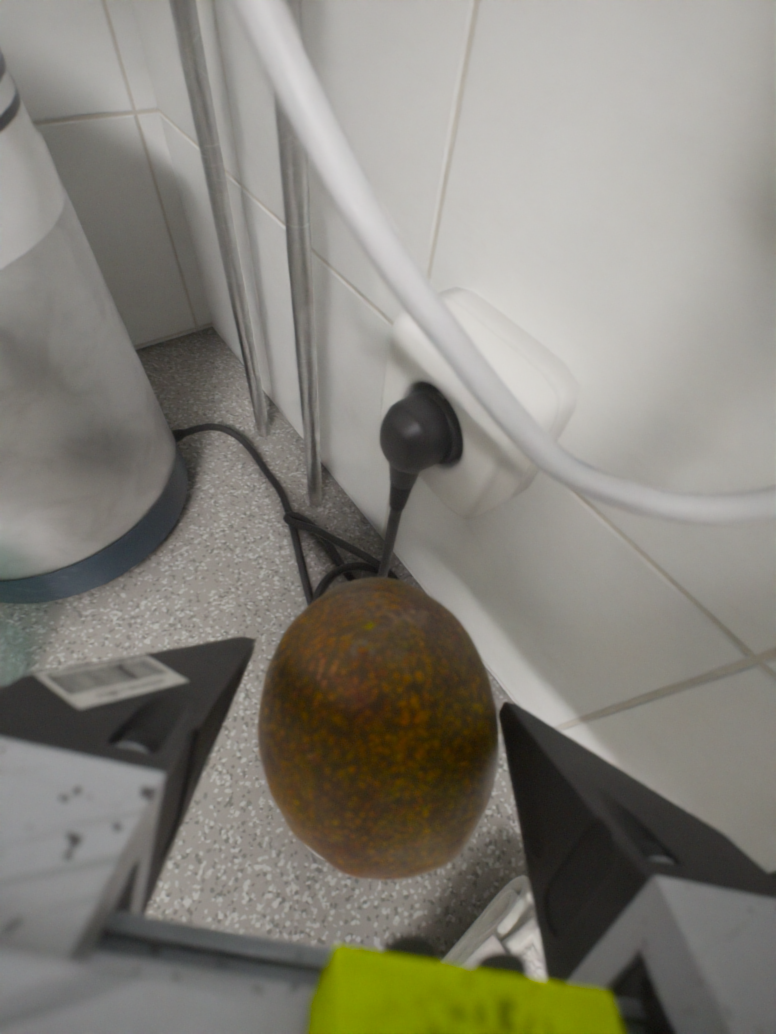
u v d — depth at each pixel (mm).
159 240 445
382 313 251
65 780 56
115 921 57
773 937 66
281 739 110
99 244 417
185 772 81
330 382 347
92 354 246
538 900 94
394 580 141
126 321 481
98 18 319
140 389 304
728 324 122
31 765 57
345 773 102
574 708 278
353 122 200
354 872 117
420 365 182
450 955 256
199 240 440
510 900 259
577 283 151
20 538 270
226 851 274
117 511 309
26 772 56
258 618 355
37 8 299
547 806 100
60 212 214
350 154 71
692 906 67
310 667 112
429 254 201
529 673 304
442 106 161
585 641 238
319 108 67
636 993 68
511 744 124
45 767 57
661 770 236
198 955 57
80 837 51
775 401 121
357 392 318
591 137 128
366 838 107
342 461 403
